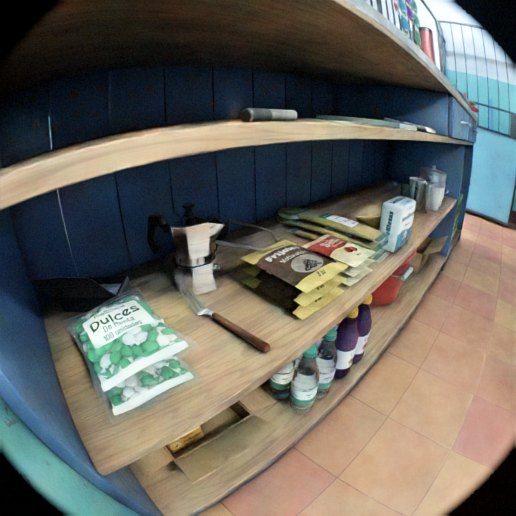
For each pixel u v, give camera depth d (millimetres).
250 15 270
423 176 1181
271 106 796
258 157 832
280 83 785
